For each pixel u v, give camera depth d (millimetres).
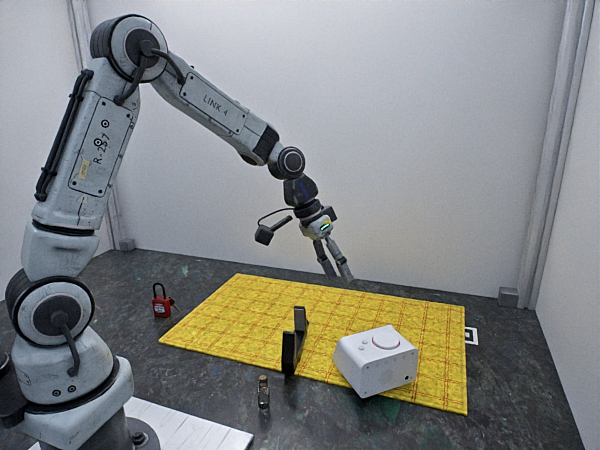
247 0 999
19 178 1080
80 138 395
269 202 1163
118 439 484
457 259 1015
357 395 698
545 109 842
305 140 1062
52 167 400
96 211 424
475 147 916
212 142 1169
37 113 1109
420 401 674
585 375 605
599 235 610
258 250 1232
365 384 667
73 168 397
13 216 1075
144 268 1250
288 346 728
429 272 1053
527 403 665
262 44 1021
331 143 1039
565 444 584
